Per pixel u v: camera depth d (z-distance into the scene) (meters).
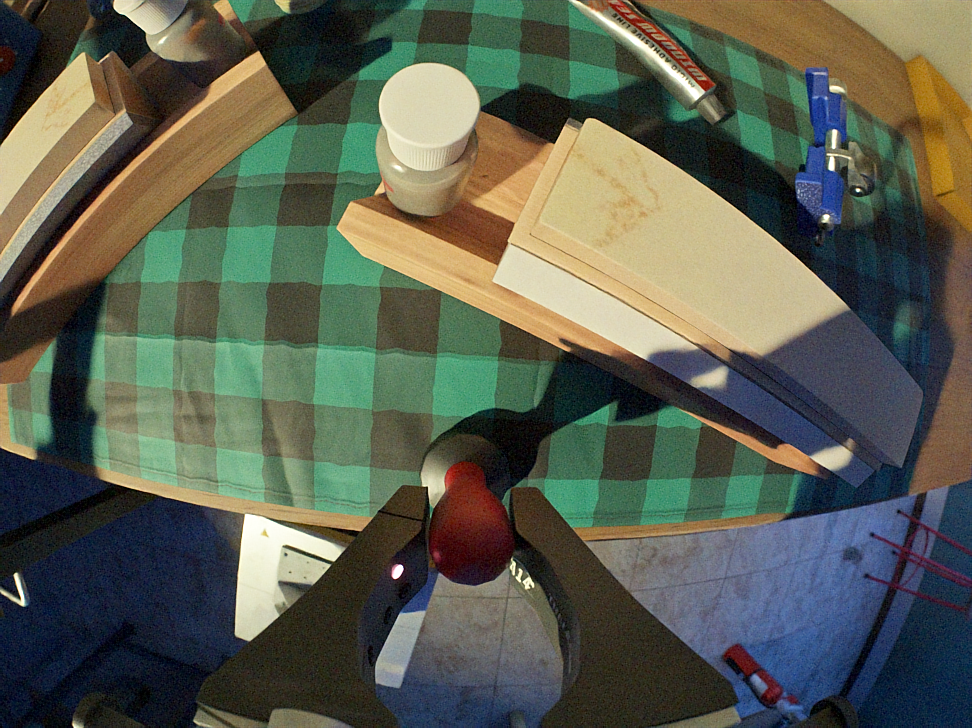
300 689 0.056
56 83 0.076
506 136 0.126
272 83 0.128
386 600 0.091
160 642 1.045
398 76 0.076
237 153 0.154
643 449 0.181
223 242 0.159
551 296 0.113
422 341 0.170
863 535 1.267
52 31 0.129
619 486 0.181
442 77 0.077
